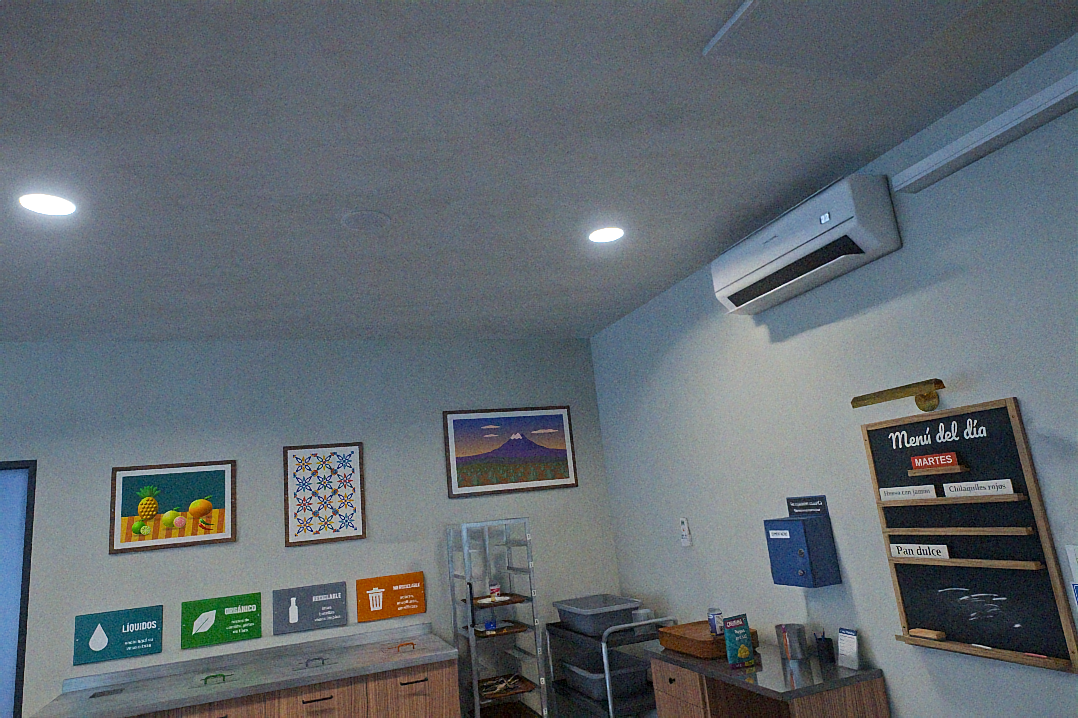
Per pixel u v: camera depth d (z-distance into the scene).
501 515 4.391
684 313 3.780
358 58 1.724
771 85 2.021
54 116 1.831
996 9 1.782
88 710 2.958
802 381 2.939
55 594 3.492
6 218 2.352
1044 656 1.972
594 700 3.710
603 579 4.525
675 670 3.089
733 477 3.395
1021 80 2.061
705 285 3.592
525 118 2.064
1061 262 1.964
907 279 2.443
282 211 2.505
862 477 2.645
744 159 2.463
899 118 2.285
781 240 2.759
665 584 4.011
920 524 2.395
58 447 3.649
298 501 3.972
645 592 4.232
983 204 2.177
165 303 3.340
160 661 3.578
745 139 2.321
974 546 2.210
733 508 3.399
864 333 2.625
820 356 2.840
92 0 1.458
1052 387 1.991
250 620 3.748
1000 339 2.132
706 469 3.609
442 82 1.853
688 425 3.760
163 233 2.585
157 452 3.804
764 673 2.656
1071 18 1.850
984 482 2.143
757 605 3.239
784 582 2.852
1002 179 2.119
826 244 2.556
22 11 1.469
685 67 1.894
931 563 2.308
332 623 3.885
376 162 2.230
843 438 2.731
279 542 3.908
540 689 3.722
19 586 3.493
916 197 2.404
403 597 4.050
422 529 4.200
